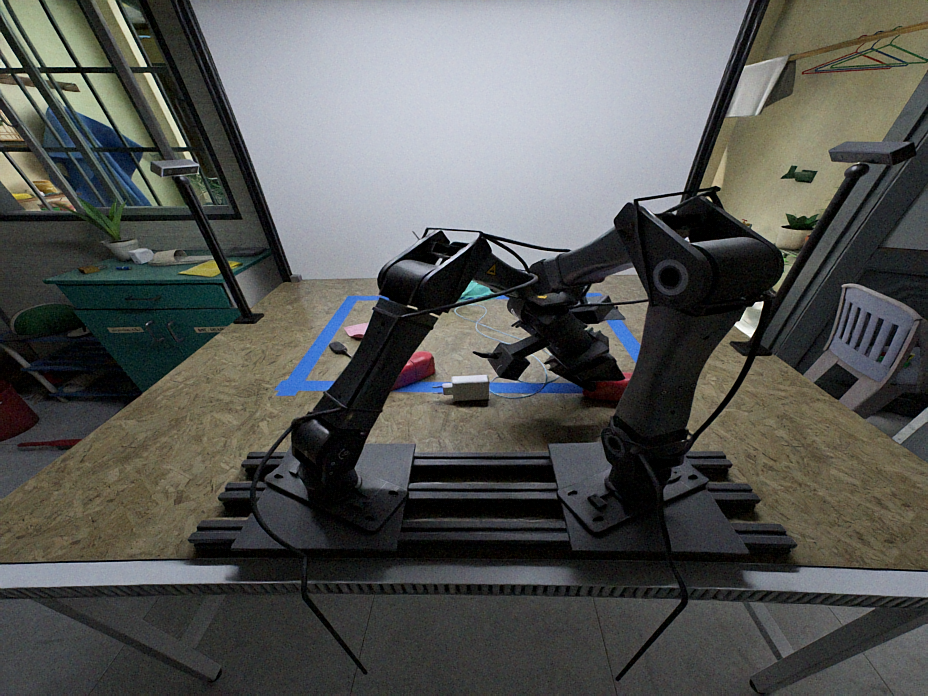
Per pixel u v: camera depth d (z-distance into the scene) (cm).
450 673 97.8
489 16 94.6
